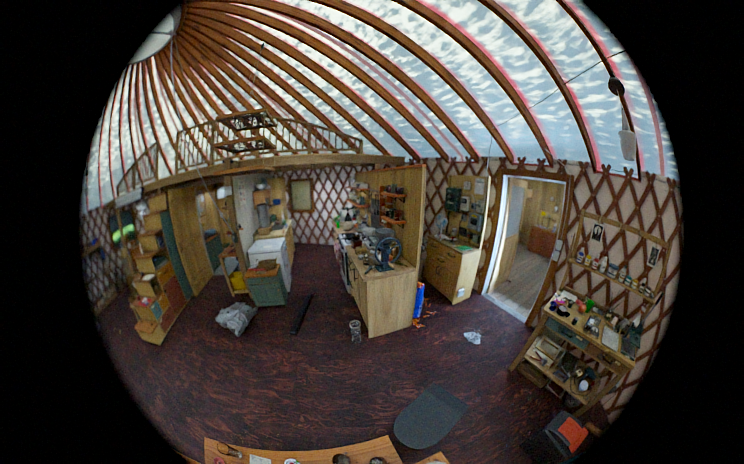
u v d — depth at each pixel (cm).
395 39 85.2
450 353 162.8
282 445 53.1
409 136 259.2
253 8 41.5
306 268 356.1
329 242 495.7
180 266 175.8
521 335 163.9
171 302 131.1
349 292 273.8
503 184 212.7
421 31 75.7
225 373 100.8
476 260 240.0
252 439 46.6
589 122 58.4
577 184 114.5
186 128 147.7
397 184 209.0
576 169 113.7
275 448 47.7
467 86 119.7
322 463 35.1
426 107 177.5
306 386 119.6
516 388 97.2
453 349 167.8
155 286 104.1
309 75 152.9
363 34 90.8
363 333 198.9
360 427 85.7
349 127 268.3
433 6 49.6
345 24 80.2
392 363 156.0
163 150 157.8
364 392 121.5
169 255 149.3
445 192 308.9
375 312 182.4
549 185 376.6
